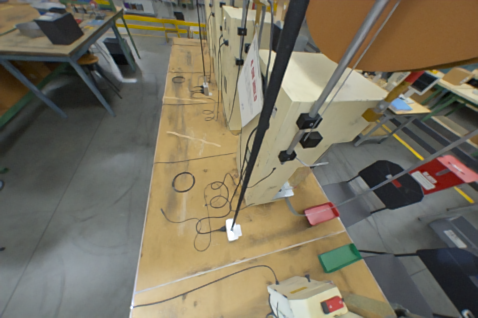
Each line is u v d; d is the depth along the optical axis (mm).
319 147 570
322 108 329
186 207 857
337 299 415
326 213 943
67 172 1644
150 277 655
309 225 886
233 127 1284
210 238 773
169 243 740
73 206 1448
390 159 2482
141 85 2855
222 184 968
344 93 345
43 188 1512
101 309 1070
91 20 2187
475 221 1949
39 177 1572
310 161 661
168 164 1015
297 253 787
